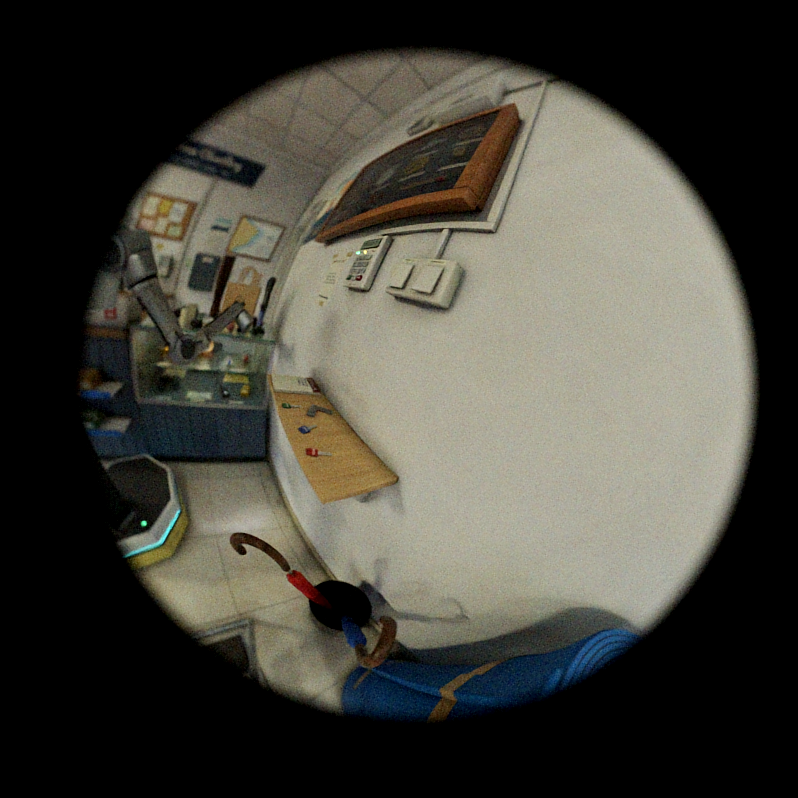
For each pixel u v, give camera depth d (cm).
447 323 35.0
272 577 49.3
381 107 55.0
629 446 15.3
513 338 27.8
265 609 31.0
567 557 17.2
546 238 22.9
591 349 20.2
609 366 18.4
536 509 23.0
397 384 41.4
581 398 21.1
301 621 34.5
